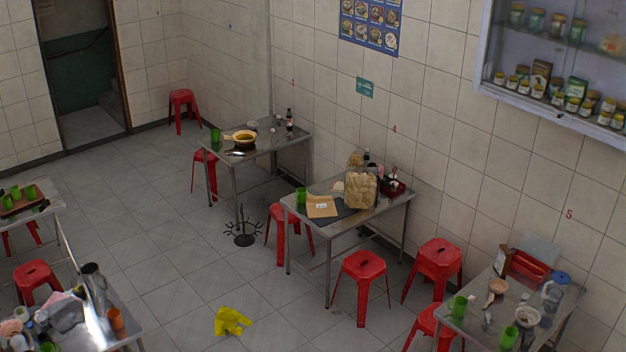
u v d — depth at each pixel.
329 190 3.911
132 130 6.344
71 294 2.853
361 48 3.864
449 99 3.368
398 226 4.232
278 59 4.788
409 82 3.600
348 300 3.916
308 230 4.248
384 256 4.382
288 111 4.954
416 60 3.477
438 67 3.347
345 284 4.075
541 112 2.587
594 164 2.675
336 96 4.300
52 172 5.534
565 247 3.001
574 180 2.812
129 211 4.902
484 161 3.308
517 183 3.151
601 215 2.733
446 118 3.445
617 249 2.705
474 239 3.604
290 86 4.782
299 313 3.790
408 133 3.782
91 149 6.026
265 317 3.747
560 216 2.968
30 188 3.716
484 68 2.809
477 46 2.764
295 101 4.801
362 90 4.017
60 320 2.629
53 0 6.154
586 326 3.031
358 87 4.042
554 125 2.806
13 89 5.095
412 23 3.388
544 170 2.959
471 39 3.062
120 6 5.554
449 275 3.550
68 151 5.978
